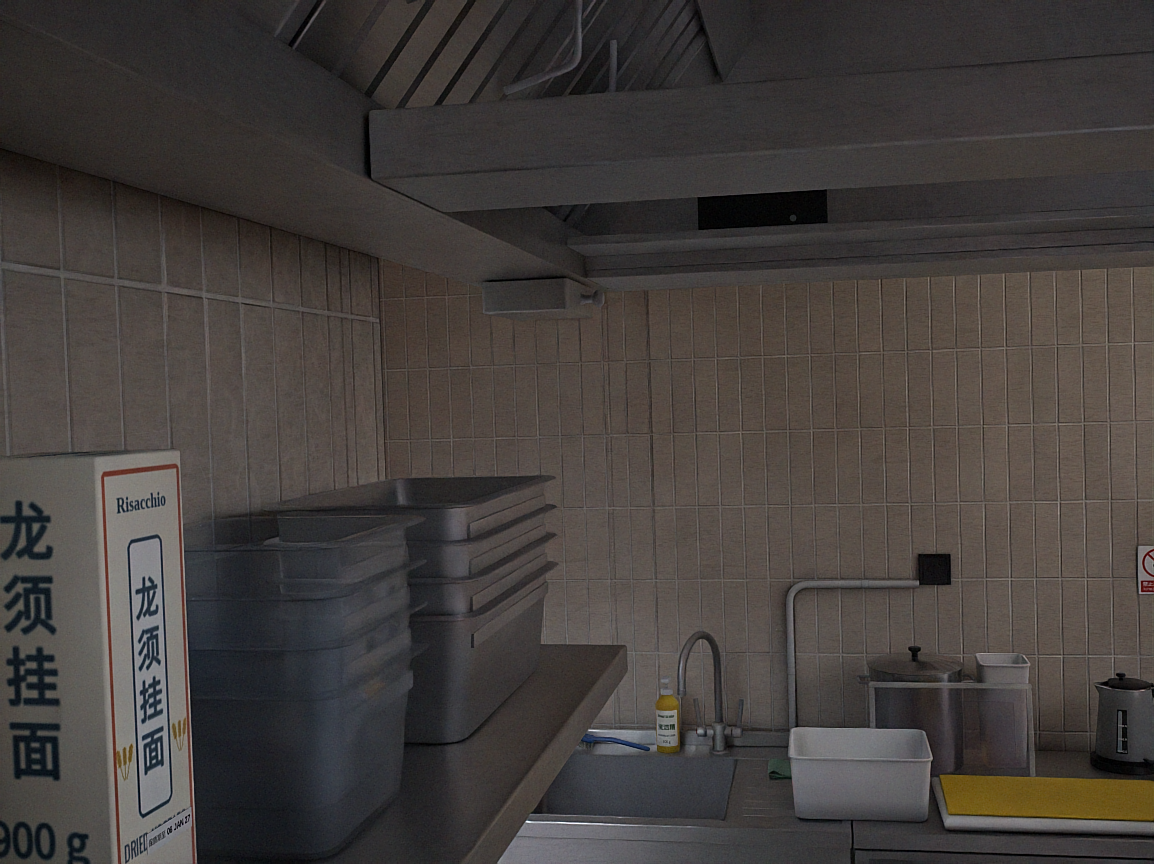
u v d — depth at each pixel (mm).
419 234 1245
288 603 987
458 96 1143
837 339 3610
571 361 3754
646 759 3590
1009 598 3550
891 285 3577
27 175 810
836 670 3646
